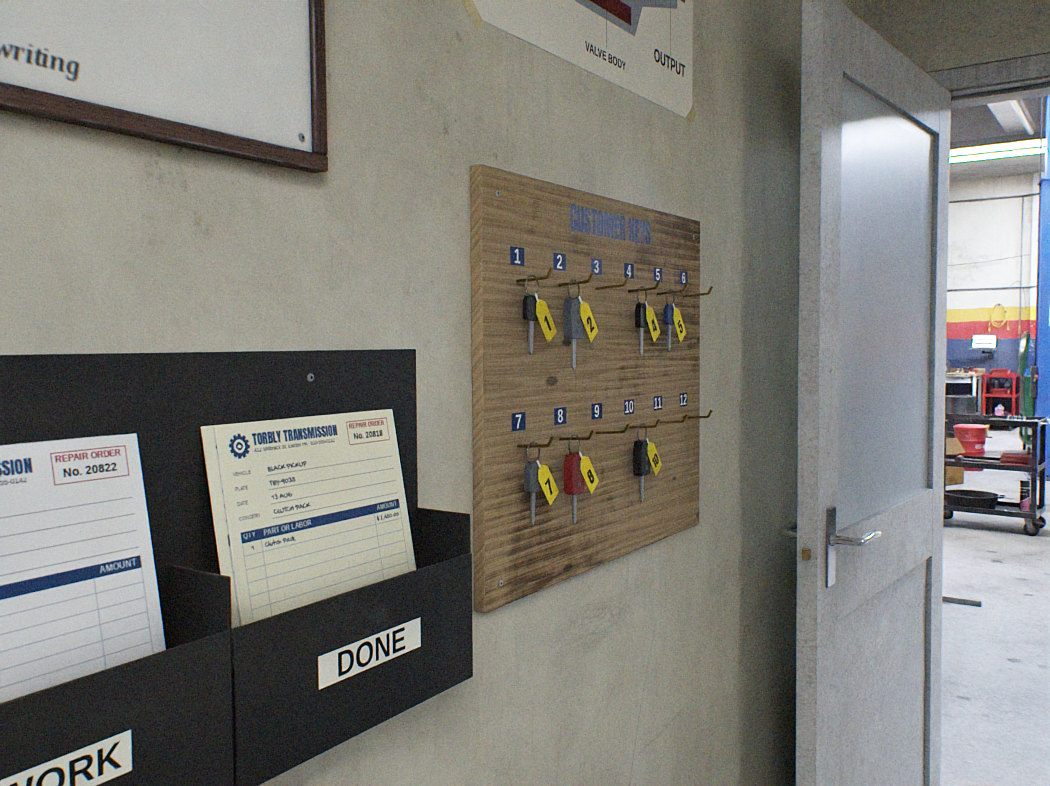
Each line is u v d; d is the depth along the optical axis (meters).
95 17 0.664
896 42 2.408
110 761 0.616
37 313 0.646
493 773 1.118
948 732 3.271
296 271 0.841
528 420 1.132
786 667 2.044
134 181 0.705
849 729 1.898
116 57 0.678
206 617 0.710
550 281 1.166
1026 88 2.299
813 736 1.713
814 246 1.670
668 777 1.539
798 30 2.010
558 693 1.240
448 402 1.029
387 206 0.939
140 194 0.710
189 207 0.746
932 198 2.287
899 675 2.171
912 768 2.276
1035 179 14.172
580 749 1.292
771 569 1.947
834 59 1.691
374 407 0.924
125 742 0.624
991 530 6.711
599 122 1.296
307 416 0.850
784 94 1.945
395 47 0.944
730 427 1.736
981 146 12.201
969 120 12.243
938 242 2.294
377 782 0.947
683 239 1.498
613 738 1.373
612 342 1.306
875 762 2.040
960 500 6.774
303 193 0.846
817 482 1.686
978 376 14.479
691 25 1.543
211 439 0.759
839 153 1.726
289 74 0.813
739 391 1.770
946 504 7.017
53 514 0.641
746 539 1.820
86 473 0.665
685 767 1.596
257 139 0.786
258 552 0.778
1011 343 14.533
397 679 0.852
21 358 0.634
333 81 0.874
